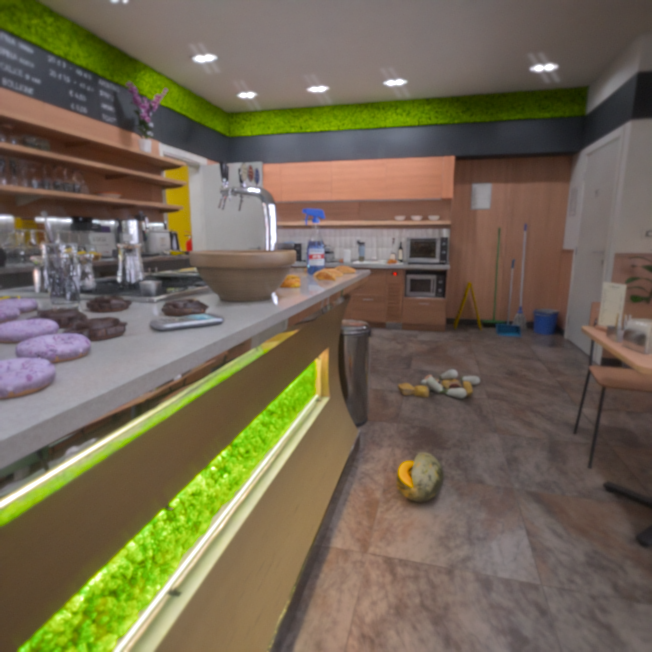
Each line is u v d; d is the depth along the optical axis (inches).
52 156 116.71
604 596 56.69
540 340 197.26
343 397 104.53
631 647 49.56
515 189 214.36
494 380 141.97
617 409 118.22
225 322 33.76
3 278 92.50
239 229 209.54
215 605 41.16
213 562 42.26
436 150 208.11
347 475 83.12
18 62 117.03
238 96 201.59
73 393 18.42
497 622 52.74
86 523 24.99
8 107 115.19
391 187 216.29
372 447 96.57
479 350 179.60
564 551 64.70
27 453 15.17
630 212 147.61
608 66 165.89
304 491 64.97
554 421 110.42
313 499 66.47
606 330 76.07
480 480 83.55
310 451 71.07
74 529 24.05
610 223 154.67
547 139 195.78
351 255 241.16
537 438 101.06
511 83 184.83
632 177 145.59
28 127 114.93
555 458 91.93
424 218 227.80
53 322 28.97
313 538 61.54
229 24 134.00
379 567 61.49
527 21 131.76
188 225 256.45
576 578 59.58
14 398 17.83
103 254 138.53
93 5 123.15
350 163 219.05
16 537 19.67
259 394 50.11
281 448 65.22
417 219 222.11
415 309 213.70
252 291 43.77
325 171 222.90
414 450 95.25
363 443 98.43
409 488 73.72
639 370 56.70
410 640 50.36
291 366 60.82
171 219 258.48
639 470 87.26
